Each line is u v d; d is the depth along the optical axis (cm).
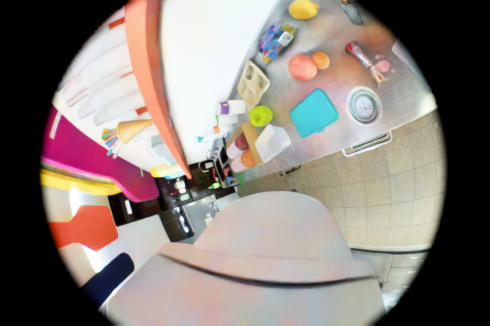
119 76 16.1
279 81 34.6
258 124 43.9
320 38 12.9
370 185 67.3
